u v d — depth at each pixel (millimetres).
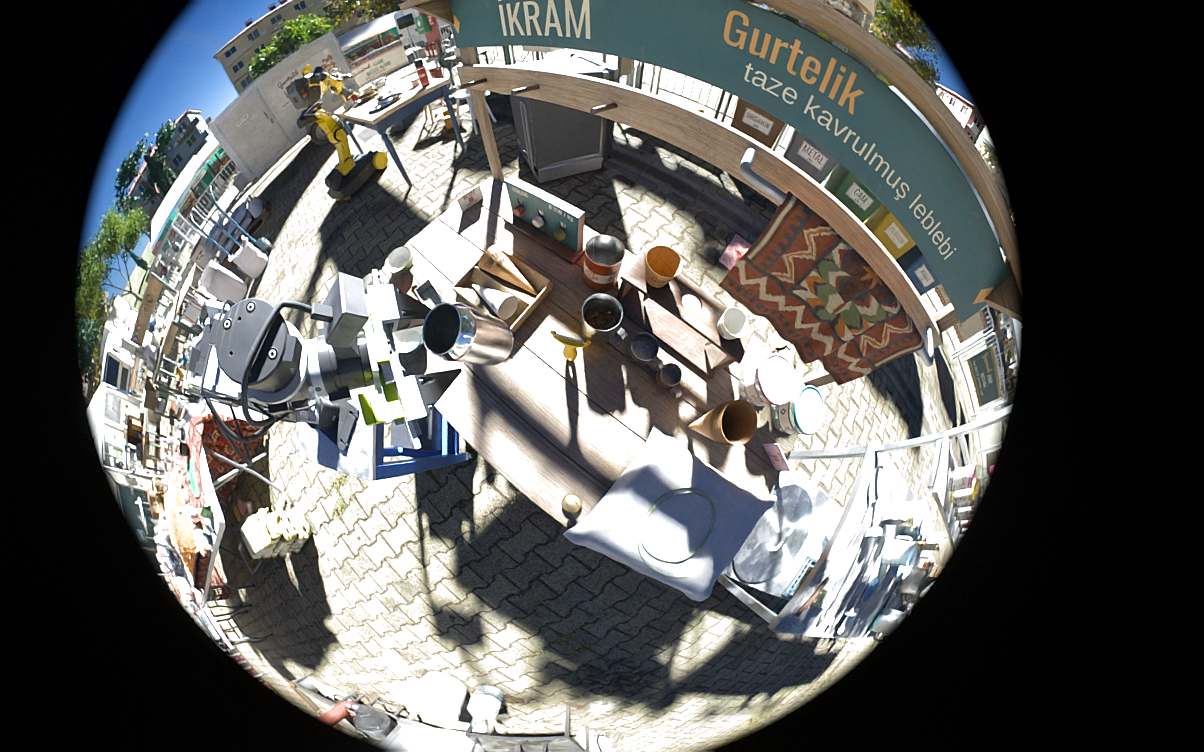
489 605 788
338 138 1775
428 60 3505
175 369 1476
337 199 2172
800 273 273
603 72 1242
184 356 1175
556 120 1481
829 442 944
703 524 382
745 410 355
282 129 2362
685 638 552
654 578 345
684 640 545
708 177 1935
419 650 548
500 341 319
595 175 1965
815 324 295
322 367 181
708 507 398
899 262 1010
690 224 1700
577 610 759
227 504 728
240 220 2058
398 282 745
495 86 513
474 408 577
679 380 530
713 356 573
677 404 547
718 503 398
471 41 422
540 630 701
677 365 542
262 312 113
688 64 250
